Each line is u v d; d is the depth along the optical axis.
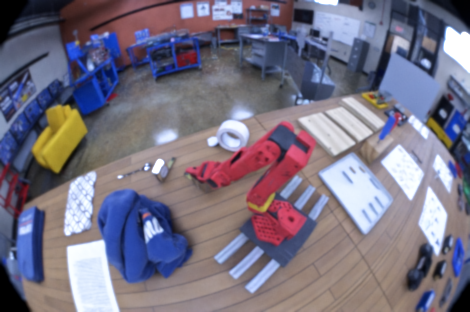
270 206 0.303
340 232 0.335
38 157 1.206
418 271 0.161
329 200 0.401
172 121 2.150
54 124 1.387
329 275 0.264
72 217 0.321
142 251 0.233
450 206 0.262
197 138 0.575
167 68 3.334
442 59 1.184
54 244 0.230
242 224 0.368
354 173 0.455
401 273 0.201
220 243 0.336
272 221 0.299
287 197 0.407
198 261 0.304
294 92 2.733
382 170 0.459
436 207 0.296
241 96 2.584
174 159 0.508
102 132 2.080
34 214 0.222
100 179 0.443
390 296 0.166
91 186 0.415
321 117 0.642
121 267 0.226
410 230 0.283
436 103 2.072
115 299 0.196
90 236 0.300
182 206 0.398
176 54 3.411
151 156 0.518
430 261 0.149
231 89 2.774
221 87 2.844
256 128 0.609
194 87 2.897
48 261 0.170
